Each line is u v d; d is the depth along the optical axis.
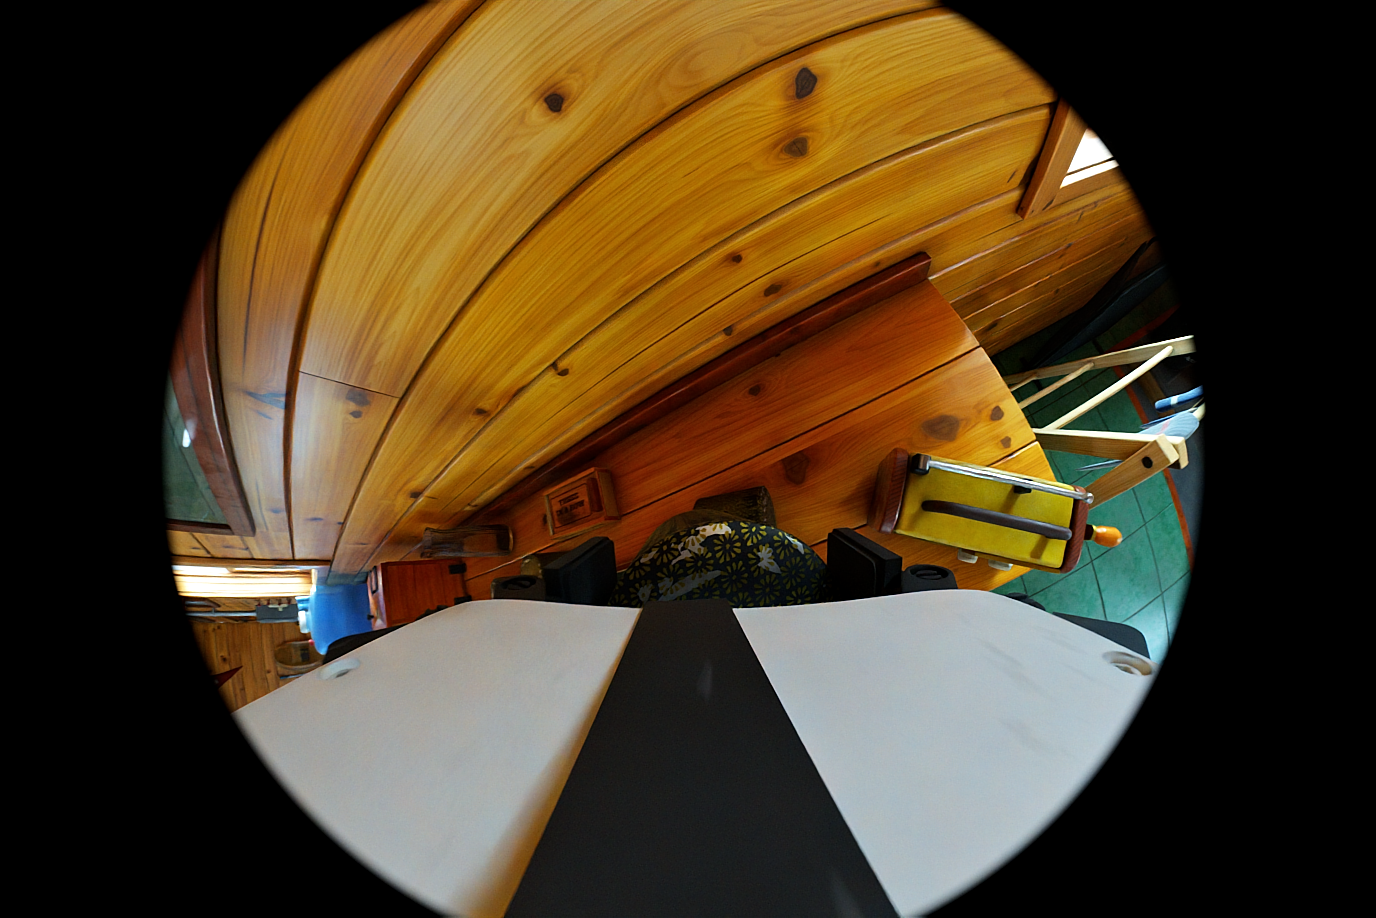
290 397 0.204
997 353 0.890
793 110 0.152
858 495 0.375
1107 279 0.497
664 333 0.370
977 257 0.350
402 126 0.092
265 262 0.099
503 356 0.309
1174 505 0.412
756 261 0.299
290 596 0.854
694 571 0.084
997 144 0.165
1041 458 0.262
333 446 0.296
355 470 0.363
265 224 0.081
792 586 0.084
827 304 0.381
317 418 0.245
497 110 0.110
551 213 0.193
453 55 0.071
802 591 0.084
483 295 0.232
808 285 0.356
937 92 0.127
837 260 0.321
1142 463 0.145
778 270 0.319
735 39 0.102
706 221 0.239
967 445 0.315
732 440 0.472
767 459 0.442
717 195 0.216
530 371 0.348
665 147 0.168
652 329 0.356
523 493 0.649
